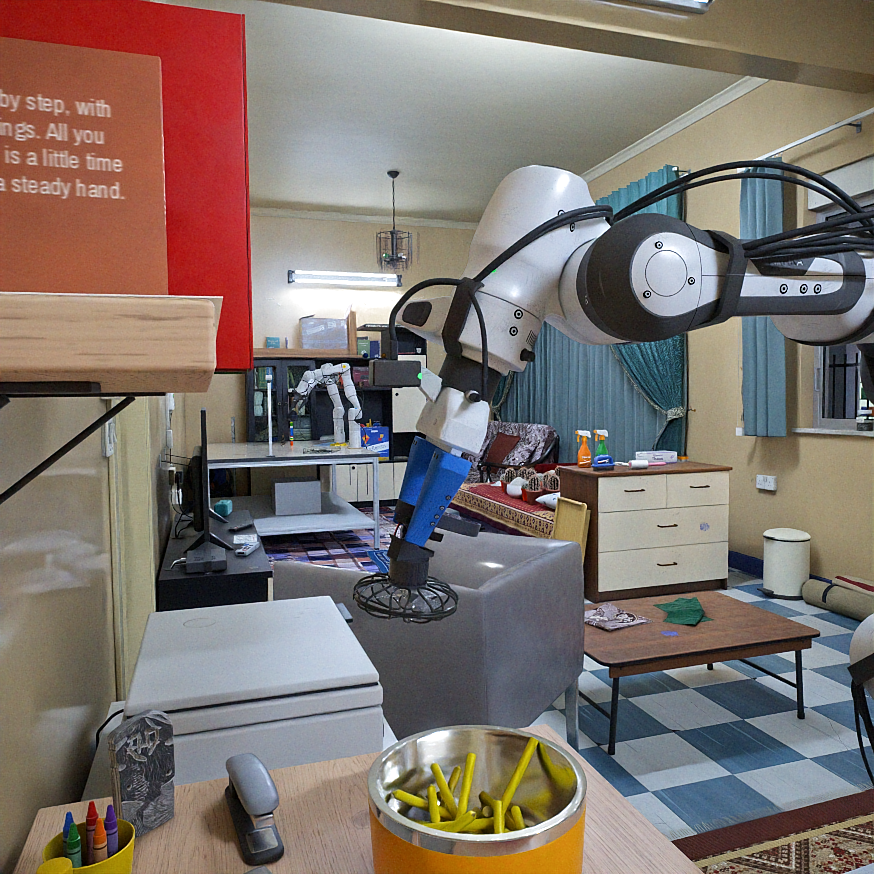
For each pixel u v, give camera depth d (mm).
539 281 626
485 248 626
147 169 499
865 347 751
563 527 4279
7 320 162
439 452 597
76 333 167
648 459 4500
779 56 3434
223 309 597
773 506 4553
